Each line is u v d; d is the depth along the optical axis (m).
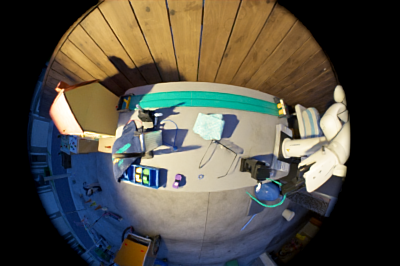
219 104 0.379
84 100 0.198
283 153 0.292
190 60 0.391
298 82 0.274
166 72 0.485
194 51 0.327
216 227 0.919
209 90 0.394
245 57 0.312
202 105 0.380
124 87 0.572
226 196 0.995
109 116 0.371
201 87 0.397
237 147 0.356
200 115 0.337
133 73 0.443
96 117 0.283
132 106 0.390
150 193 1.027
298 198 0.397
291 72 0.243
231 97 0.383
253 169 0.254
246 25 0.129
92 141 0.919
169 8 0.098
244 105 0.376
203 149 0.360
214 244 0.848
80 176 1.060
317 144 0.108
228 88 0.394
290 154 0.257
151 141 0.294
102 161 1.099
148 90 0.405
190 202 1.001
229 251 0.776
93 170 1.079
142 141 0.260
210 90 0.394
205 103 0.381
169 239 0.894
